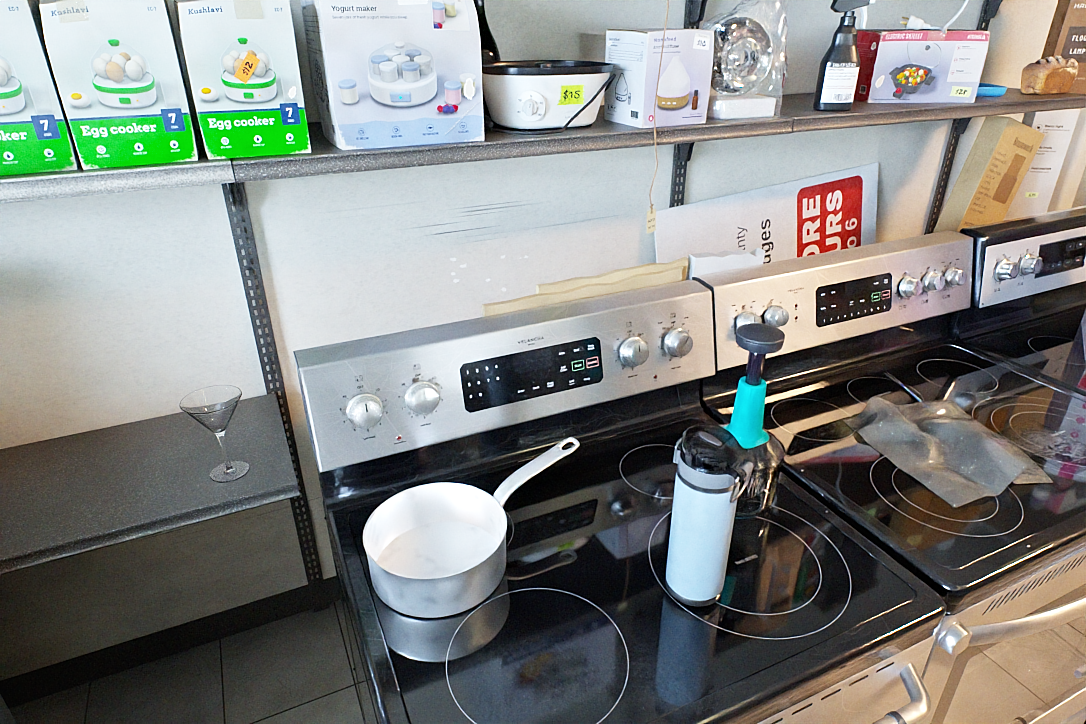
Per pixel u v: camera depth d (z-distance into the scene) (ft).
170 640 6.318
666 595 3.111
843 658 2.807
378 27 3.762
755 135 5.073
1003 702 4.534
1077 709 4.918
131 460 4.840
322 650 6.430
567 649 2.847
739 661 2.791
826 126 5.357
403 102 3.982
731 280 4.398
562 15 5.545
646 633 2.919
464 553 3.336
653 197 6.658
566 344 3.889
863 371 5.066
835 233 7.739
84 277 4.830
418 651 2.840
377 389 3.492
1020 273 5.467
